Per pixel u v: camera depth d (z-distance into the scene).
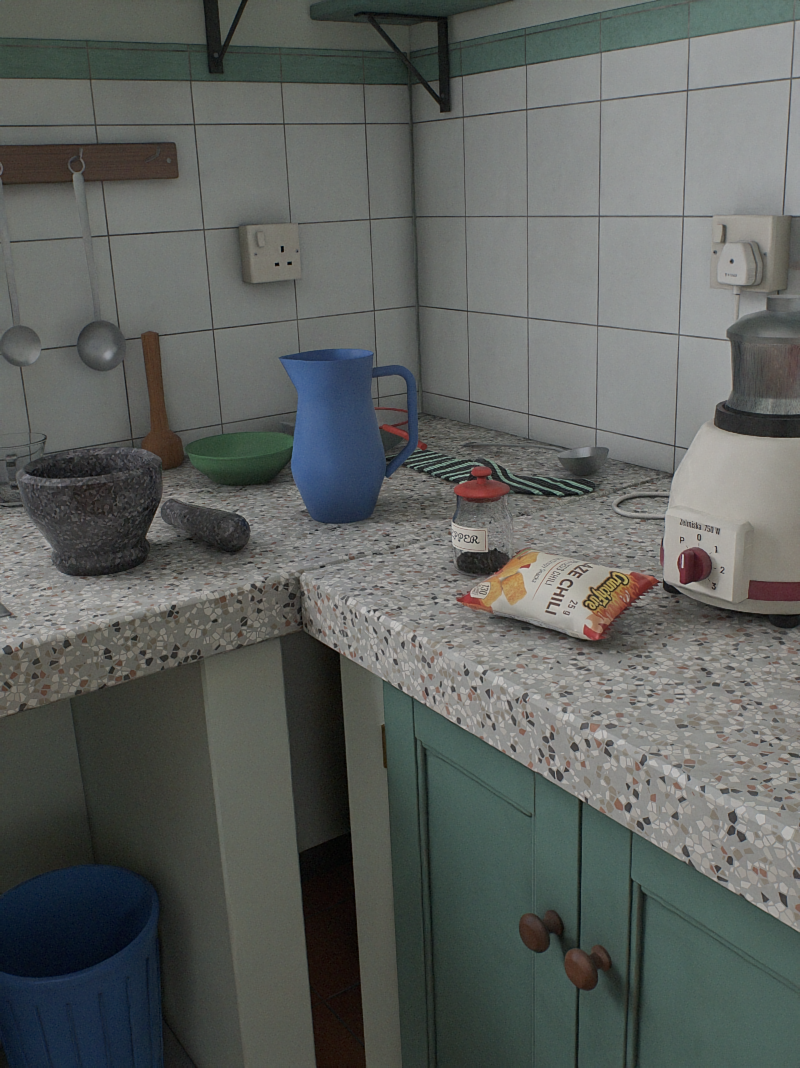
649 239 1.412
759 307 1.293
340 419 1.261
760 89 1.229
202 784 1.238
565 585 0.955
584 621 0.922
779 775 0.723
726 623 0.972
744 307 1.311
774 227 1.216
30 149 1.428
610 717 0.812
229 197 1.627
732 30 1.243
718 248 1.279
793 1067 0.749
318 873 2.047
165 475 1.570
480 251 1.701
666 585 1.048
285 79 1.632
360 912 1.298
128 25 1.492
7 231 1.407
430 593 1.073
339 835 2.062
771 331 0.933
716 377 1.369
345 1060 1.608
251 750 1.223
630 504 1.338
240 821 1.237
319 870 2.047
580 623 0.923
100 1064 1.329
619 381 1.511
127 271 1.564
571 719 0.817
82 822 1.739
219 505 1.407
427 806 1.097
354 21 1.651
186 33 1.540
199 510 1.257
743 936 0.753
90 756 1.638
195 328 1.645
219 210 1.623
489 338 1.727
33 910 1.453
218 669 1.173
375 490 1.309
